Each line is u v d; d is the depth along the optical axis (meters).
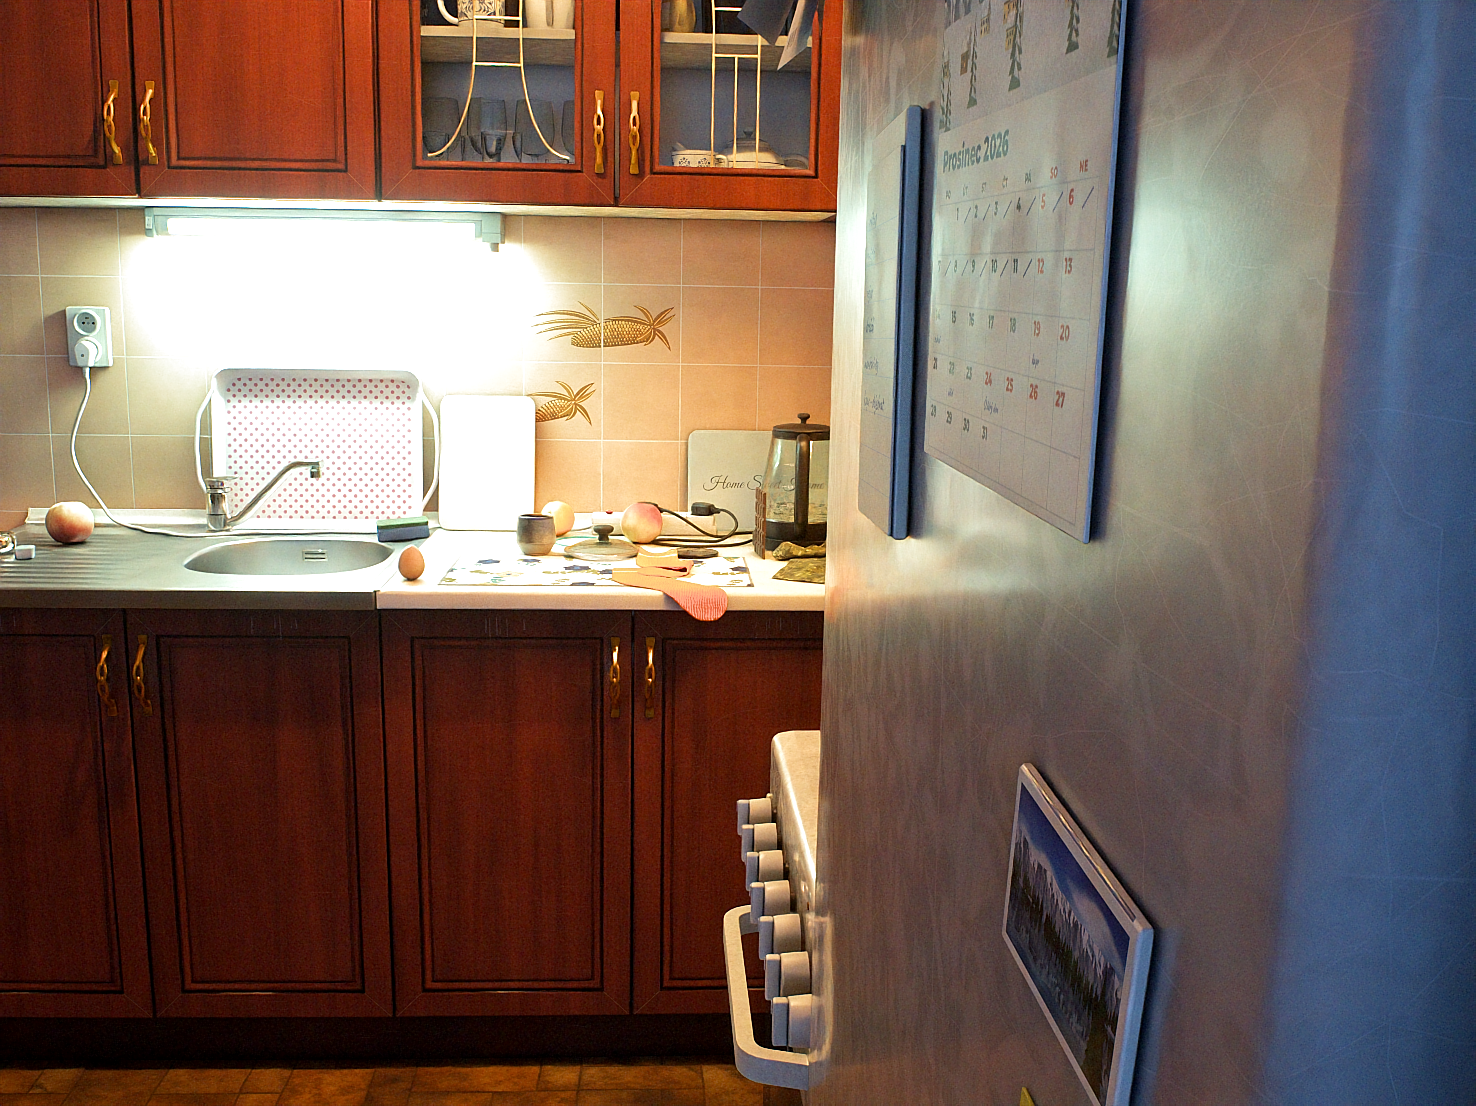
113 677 2.083
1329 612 0.203
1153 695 0.261
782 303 2.599
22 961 2.167
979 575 0.377
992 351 0.358
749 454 2.636
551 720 2.146
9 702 2.086
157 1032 2.243
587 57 2.196
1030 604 0.332
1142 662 0.266
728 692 2.156
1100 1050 0.276
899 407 0.463
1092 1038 0.280
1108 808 0.283
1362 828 0.206
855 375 0.620
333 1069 2.243
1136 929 0.259
